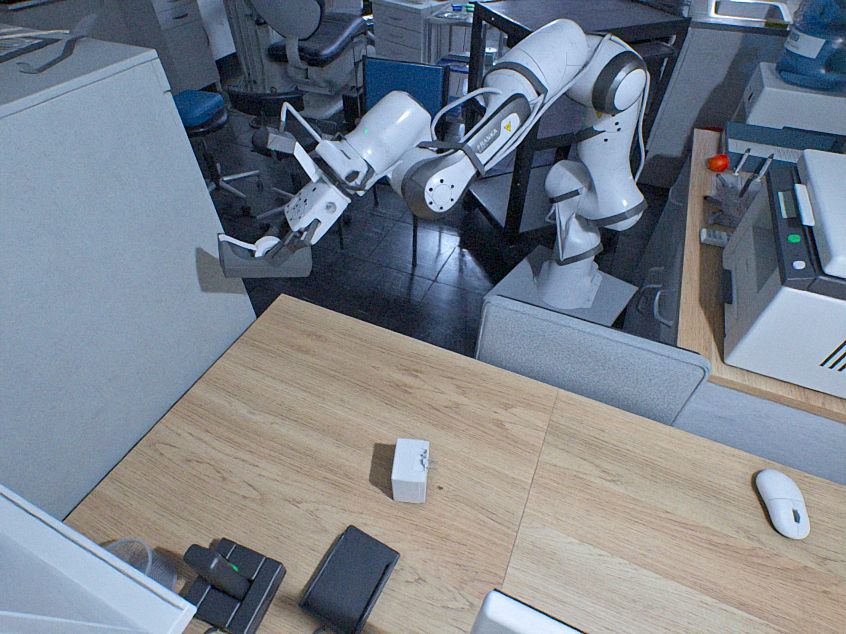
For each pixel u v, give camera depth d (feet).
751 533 2.426
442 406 2.985
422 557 2.355
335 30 11.493
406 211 8.958
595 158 3.247
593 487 2.604
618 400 3.013
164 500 2.568
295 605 2.210
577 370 2.996
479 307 7.087
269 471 2.683
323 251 8.085
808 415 2.871
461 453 2.754
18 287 2.006
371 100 7.415
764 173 4.676
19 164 1.873
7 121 1.794
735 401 3.039
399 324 6.848
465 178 2.404
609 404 3.072
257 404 3.005
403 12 9.899
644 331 4.792
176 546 2.399
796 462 3.171
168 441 2.822
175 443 2.813
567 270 4.043
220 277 3.134
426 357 3.270
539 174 8.649
